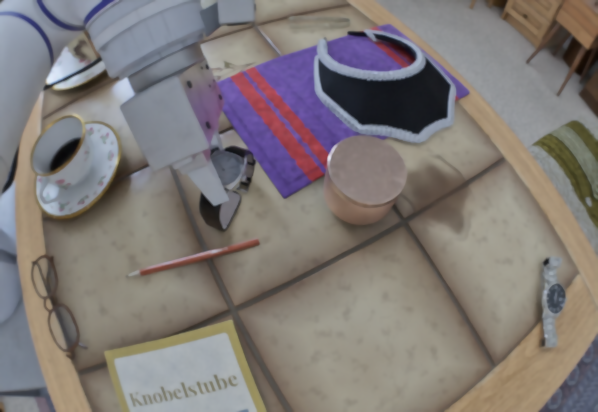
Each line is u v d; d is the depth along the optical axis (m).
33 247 0.305
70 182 0.312
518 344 0.291
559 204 0.376
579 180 0.580
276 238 0.336
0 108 0.140
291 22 0.514
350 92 0.403
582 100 1.406
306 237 0.339
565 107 1.339
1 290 0.351
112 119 0.401
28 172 0.354
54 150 0.333
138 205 0.343
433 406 0.259
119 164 0.367
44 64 0.189
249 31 0.497
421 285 0.320
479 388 0.266
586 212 0.544
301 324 0.297
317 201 0.358
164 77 0.221
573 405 0.663
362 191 0.298
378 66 0.464
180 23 0.203
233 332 0.280
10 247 0.397
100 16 0.176
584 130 0.677
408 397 0.265
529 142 1.179
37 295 0.279
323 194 0.363
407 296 0.314
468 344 0.290
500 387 0.265
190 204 0.348
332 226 0.346
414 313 0.306
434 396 0.264
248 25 0.506
